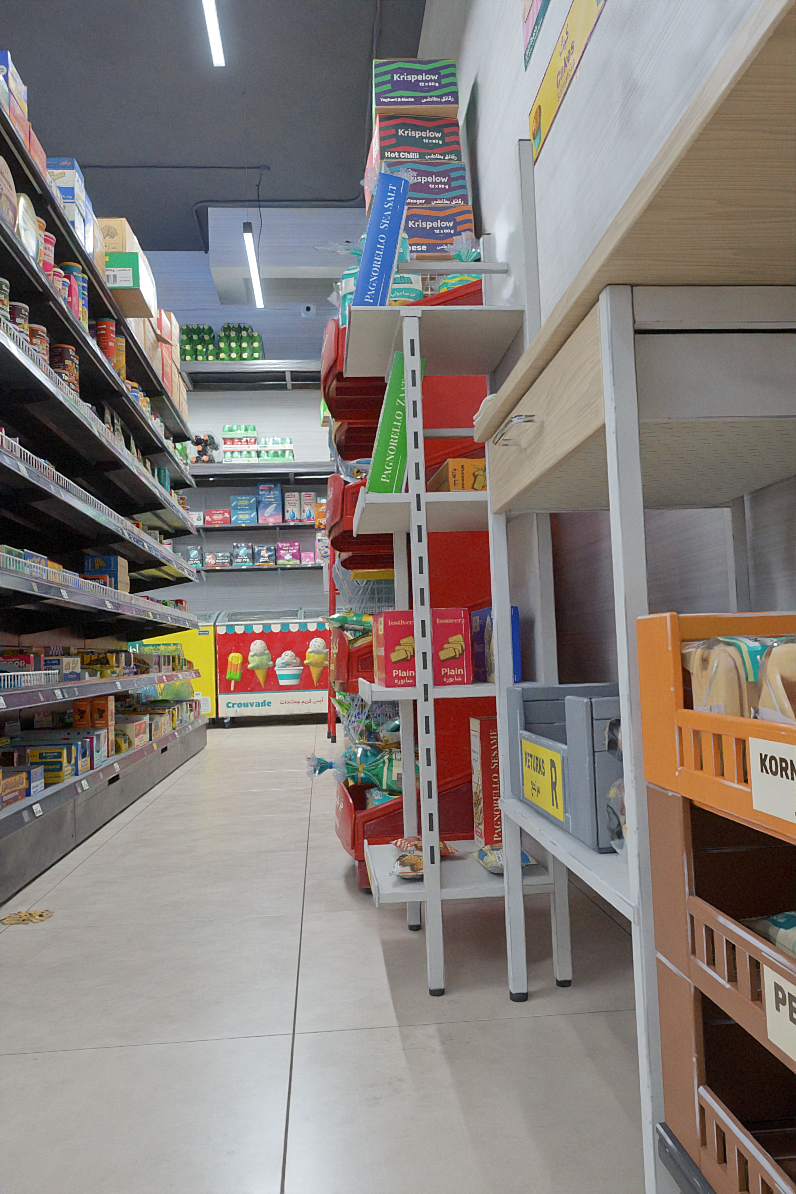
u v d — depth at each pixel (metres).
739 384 0.856
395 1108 1.056
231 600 7.739
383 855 1.660
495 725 1.677
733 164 0.627
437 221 3.483
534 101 2.699
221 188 6.871
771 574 1.383
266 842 2.609
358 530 1.739
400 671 1.525
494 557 1.400
